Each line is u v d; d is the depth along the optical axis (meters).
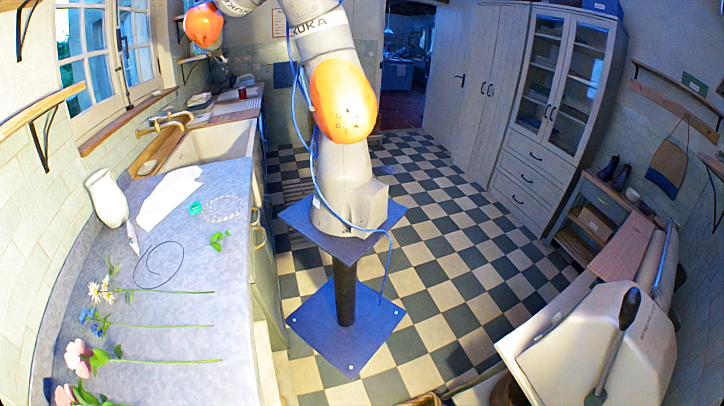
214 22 0.517
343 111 0.495
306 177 2.545
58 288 0.268
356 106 0.497
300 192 2.310
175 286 0.446
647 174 0.970
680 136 0.635
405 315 1.339
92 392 0.164
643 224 0.535
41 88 0.212
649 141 0.931
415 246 1.809
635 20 0.677
